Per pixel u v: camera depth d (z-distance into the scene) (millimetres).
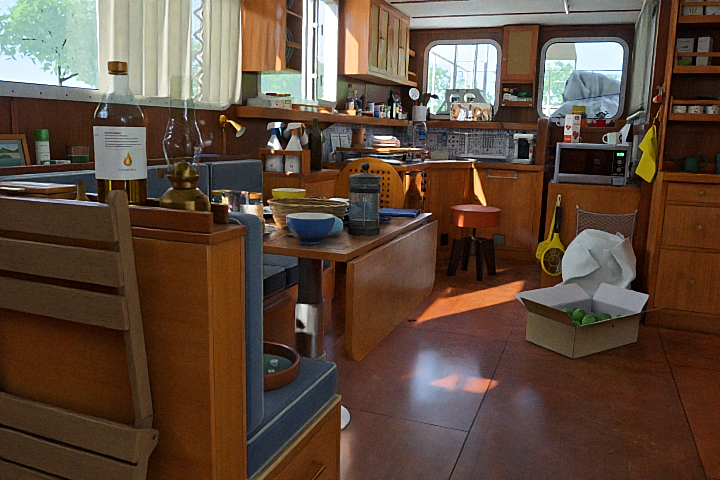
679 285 3230
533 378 2559
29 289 1025
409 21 5146
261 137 3477
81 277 971
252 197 1914
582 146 3768
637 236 3663
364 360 2714
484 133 5419
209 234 947
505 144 5394
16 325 1141
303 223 1571
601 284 3288
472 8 4697
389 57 4739
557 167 3841
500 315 3449
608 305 3188
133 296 974
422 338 3027
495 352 2857
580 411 2258
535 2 4406
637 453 1959
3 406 1088
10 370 1169
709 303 3190
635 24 4776
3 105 1924
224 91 3036
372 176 1757
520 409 2264
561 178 3844
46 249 984
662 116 3373
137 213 990
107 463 997
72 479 1021
